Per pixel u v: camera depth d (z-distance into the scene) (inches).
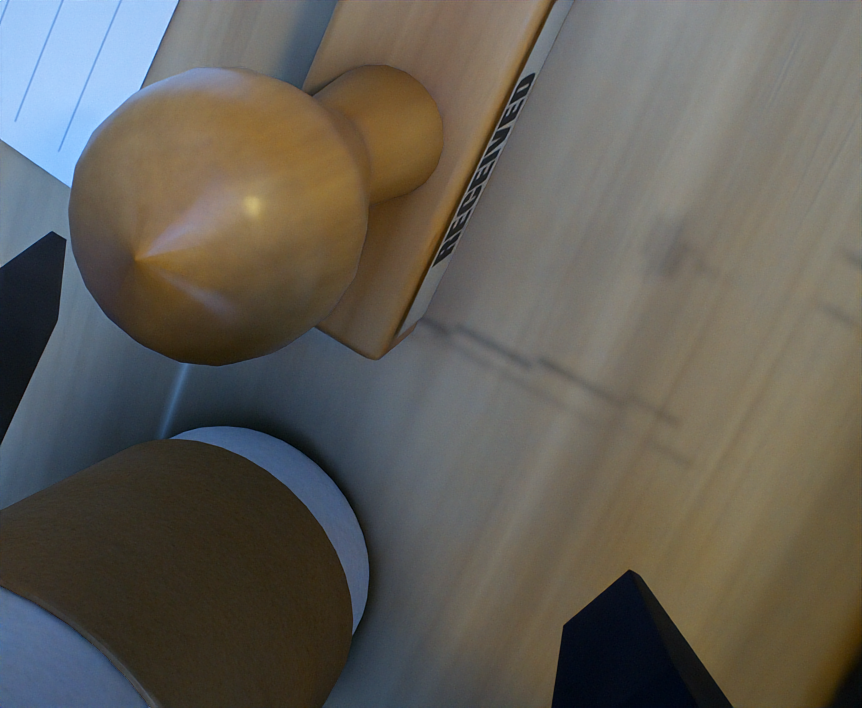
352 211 6.29
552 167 8.46
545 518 9.20
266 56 8.87
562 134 8.38
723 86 7.97
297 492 9.13
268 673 7.88
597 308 8.64
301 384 9.51
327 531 9.14
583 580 9.25
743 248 8.22
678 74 8.03
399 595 9.77
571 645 6.19
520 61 7.68
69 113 9.46
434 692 9.92
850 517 8.49
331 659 8.76
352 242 6.32
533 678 9.61
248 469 8.91
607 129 8.28
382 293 8.33
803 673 8.92
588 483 9.02
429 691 9.94
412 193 8.07
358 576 9.40
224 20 8.89
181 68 9.09
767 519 8.68
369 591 9.84
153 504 8.15
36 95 9.50
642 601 5.95
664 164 8.23
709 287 8.36
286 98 6.22
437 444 9.30
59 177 9.64
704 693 5.57
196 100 6.03
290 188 5.99
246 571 8.12
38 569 7.19
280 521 8.68
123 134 6.07
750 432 8.55
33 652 6.68
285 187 5.98
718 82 7.97
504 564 9.41
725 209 8.18
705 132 8.08
